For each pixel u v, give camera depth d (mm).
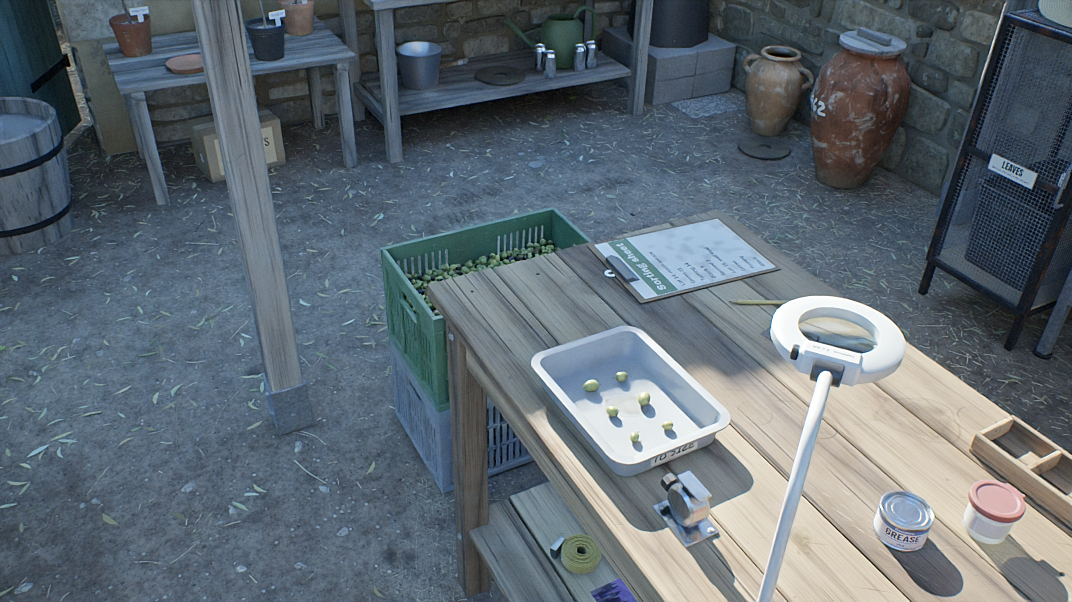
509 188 3858
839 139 3749
